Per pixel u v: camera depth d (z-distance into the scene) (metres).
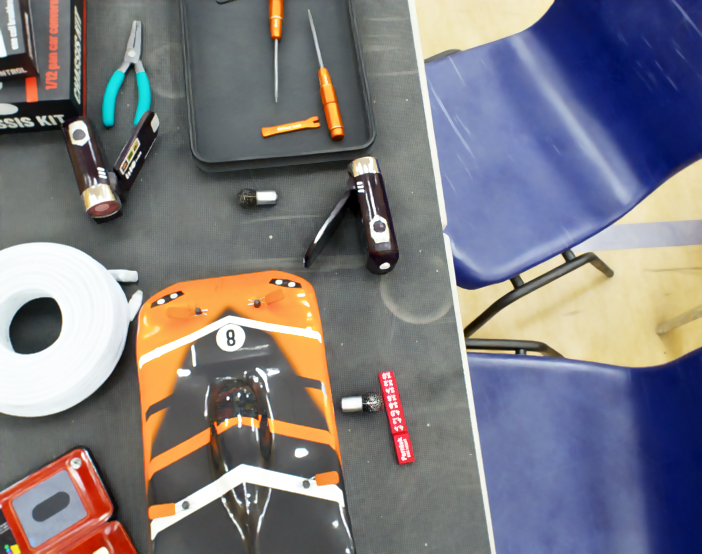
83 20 0.805
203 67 0.806
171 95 0.797
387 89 0.821
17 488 0.634
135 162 0.741
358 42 0.803
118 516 0.644
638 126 1.101
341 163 0.784
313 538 0.554
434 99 1.157
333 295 0.731
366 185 0.710
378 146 0.795
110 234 0.736
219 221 0.750
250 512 0.550
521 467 0.976
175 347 0.603
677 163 1.050
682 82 1.003
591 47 1.129
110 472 0.656
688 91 0.998
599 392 1.017
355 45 0.814
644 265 1.585
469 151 1.136
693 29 0.964
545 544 0.945
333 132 0.774
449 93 1.166
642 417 0.986
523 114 1.178
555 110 1.182
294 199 0.765
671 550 0.916
